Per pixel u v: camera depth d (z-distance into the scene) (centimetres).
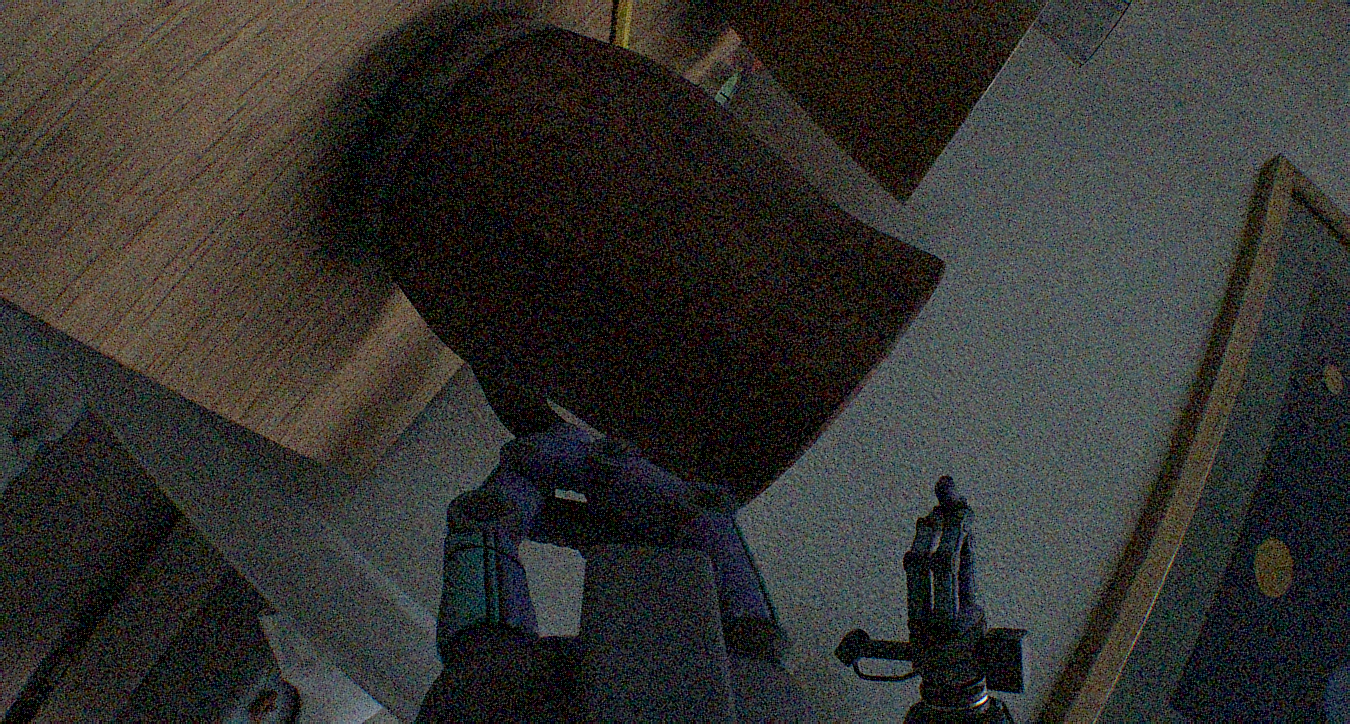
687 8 37.4
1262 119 62.4
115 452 125.0
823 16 32.8
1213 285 54.5
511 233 20.2
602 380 21.6
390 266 24.0
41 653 131.0
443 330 23.4
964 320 50.6
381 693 38.3
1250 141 60.9
